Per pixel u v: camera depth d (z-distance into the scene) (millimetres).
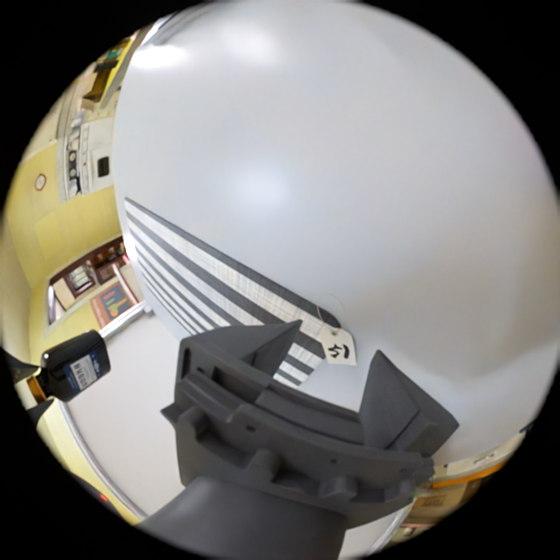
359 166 77
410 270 89
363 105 56
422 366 110
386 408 59
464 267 67
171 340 592
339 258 111
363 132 65
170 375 487
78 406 202
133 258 457
